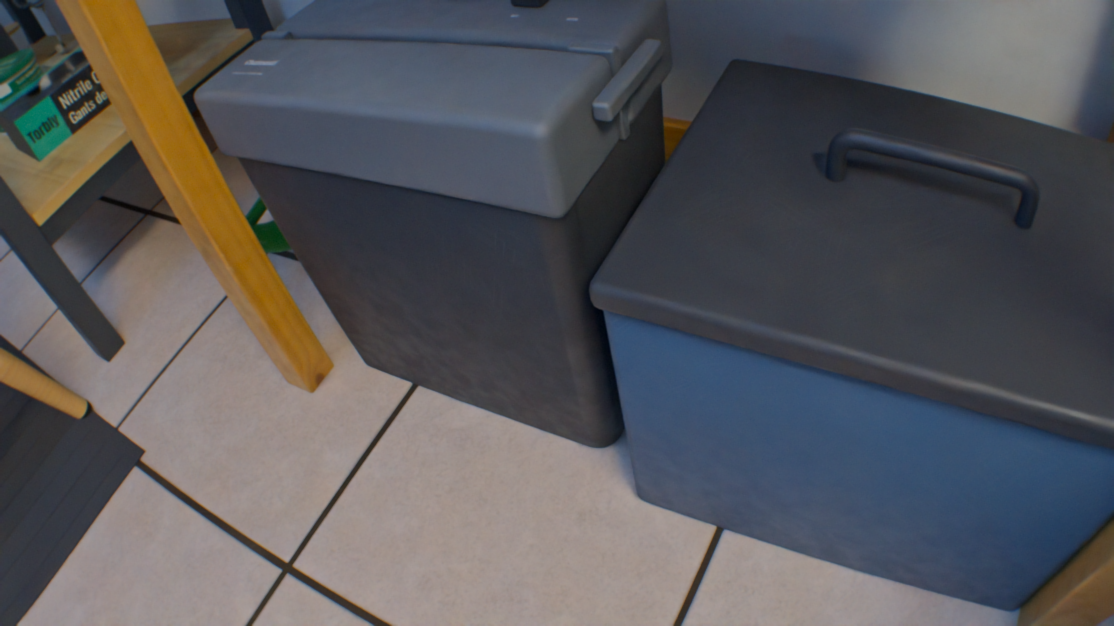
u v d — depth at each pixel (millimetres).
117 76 423
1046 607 383
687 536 542
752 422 412
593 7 434
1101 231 345
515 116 358
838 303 345
